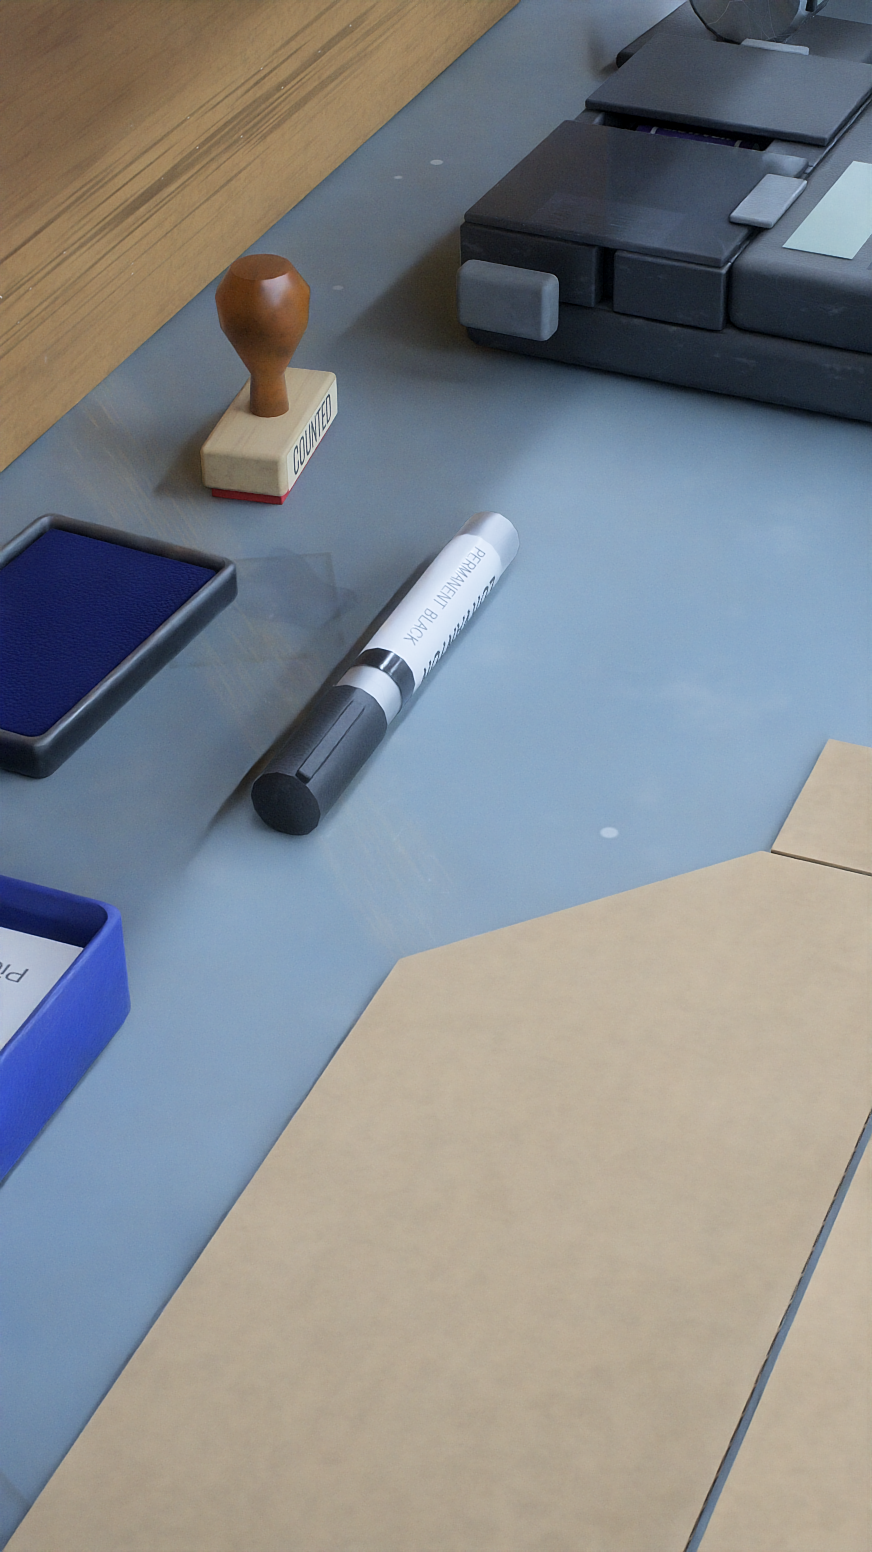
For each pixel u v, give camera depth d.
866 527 0.784
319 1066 0.600
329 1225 0.556
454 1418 0.514
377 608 0.753
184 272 0.898
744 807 0.675
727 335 0.831
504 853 0.662
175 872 0.658
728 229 0.833
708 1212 0.557
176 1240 0.557
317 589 0.762
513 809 0.676
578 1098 0.586
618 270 0.833
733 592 0.757
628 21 1.117
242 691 0.721
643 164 0.874
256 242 0.949
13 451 0.818
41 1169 0.575
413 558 0.775
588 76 1.069
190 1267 0.551
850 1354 0.526
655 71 0.939
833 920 0.634
